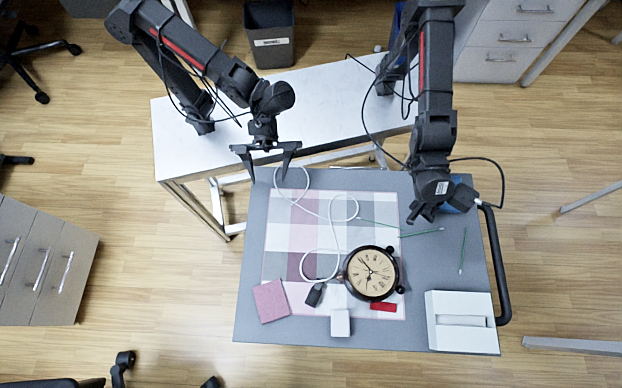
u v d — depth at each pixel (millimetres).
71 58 2114
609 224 1612
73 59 2110
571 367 1378
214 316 1487
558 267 1538
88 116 1933
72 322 1416
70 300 1400
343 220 810
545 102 1901
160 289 1539
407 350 700
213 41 2144
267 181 861
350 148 1811
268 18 1917
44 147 1857
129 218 1680
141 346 1446
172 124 988
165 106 1015
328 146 976
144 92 1993
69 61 2104
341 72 1052
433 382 1368
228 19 2219
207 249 1608
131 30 628
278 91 668
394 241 791
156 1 609
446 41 576
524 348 1410
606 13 2164
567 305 1473
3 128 1913
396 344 705
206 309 1500
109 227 1663
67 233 1369
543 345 1290
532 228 1613
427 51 579
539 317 1456
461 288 746
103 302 1522
